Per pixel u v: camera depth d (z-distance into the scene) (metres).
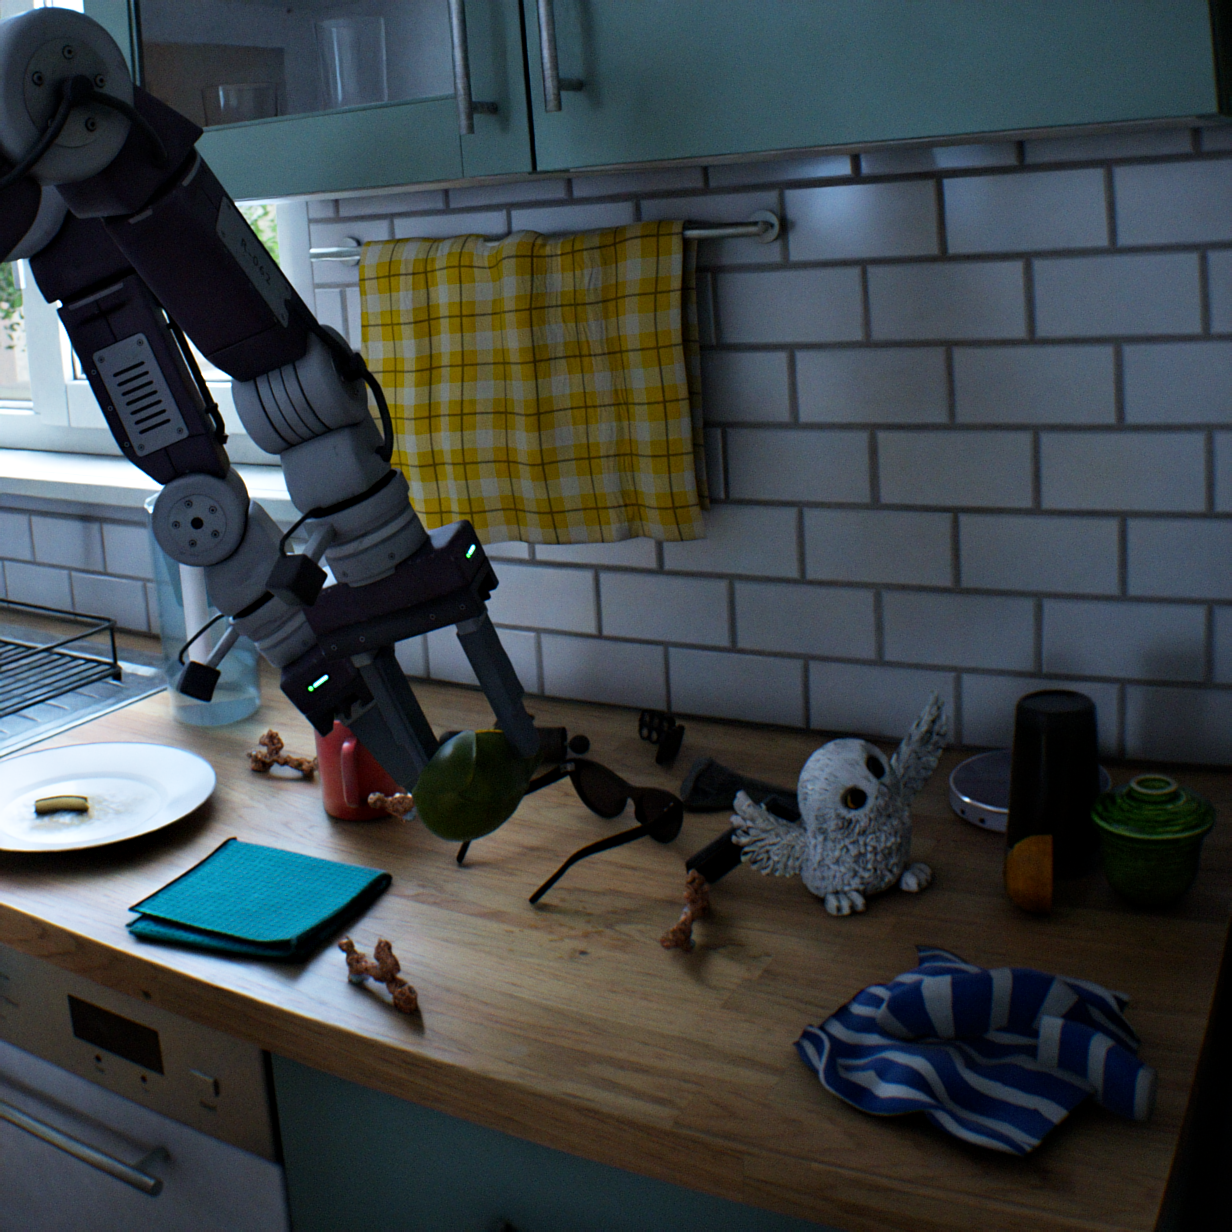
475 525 1.441
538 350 1.383
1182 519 1.115
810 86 0.942
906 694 1.267
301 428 0.851
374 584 0.864
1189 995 0.788
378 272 1.497
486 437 1.437
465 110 1.054
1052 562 1.182
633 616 1.433
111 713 1.560
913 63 0.899
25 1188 1.159
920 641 1.257
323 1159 0.931
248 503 0.999
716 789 1.194
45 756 1.380
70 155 0.704
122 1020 1.038
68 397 2.075
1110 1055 0.683
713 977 0.908
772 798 1.006
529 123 1.074
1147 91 0.813
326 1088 0.922
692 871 0.983
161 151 0.750
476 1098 0.824
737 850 1.025
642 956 0.948
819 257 1.291
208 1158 1.004
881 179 1.253
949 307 1.223
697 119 0.992
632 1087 0.790
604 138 1.036
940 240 1.226
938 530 1.242
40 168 0.692
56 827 1.234
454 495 1.458
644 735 1.357
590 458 1.375
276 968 0.973
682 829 1.150
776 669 1.343
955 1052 0.752
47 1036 1.101
